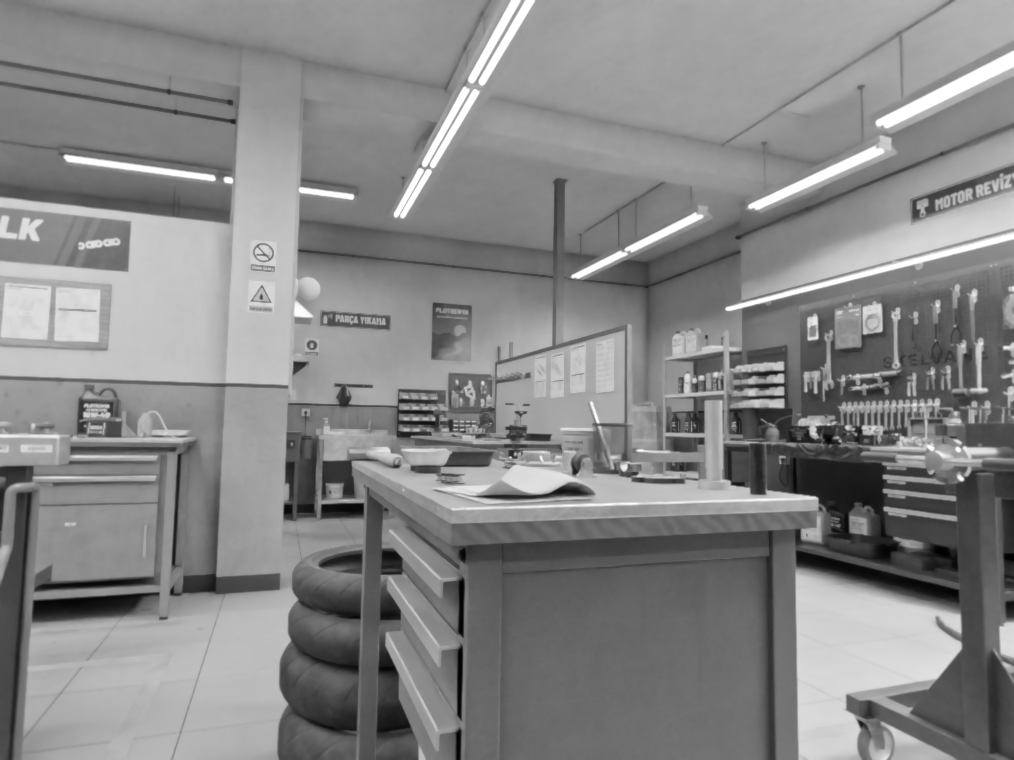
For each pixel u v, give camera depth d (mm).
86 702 2211
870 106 4471
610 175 5759
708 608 809
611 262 6924
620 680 760
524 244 7968
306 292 4016
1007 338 3968
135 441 3125
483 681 693
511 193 6241
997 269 4040
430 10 3516
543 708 725
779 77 4124
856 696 1862
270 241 3857
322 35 3757
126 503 3133
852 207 5139
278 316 3845
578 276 7570
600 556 756
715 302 7322
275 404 3807
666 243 7827
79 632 2942
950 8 3430
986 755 1539
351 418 7243
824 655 2796
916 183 4623
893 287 4725
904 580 4256
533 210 6718
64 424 3498
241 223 3807
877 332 4837
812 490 5407
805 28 3619
